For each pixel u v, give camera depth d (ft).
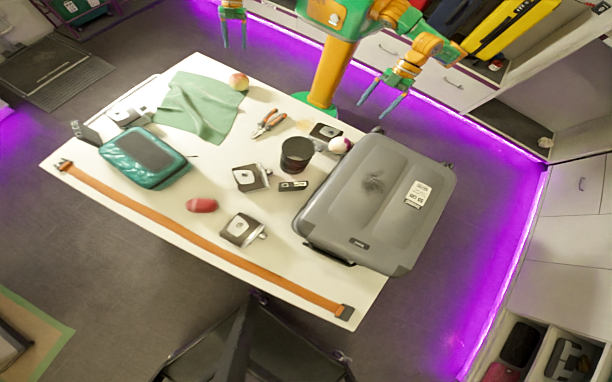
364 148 2.081
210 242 2.259
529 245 4.408
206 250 2.229
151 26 5.191
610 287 2.769
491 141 5.693
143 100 2.631
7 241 3.335
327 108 4.475
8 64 4.094
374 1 1.733
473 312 4.220
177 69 2.841
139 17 5.232
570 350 2.883
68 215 3.650
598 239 3.362
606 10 2.618
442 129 5.537
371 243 1.809
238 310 3.105
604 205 3.623
